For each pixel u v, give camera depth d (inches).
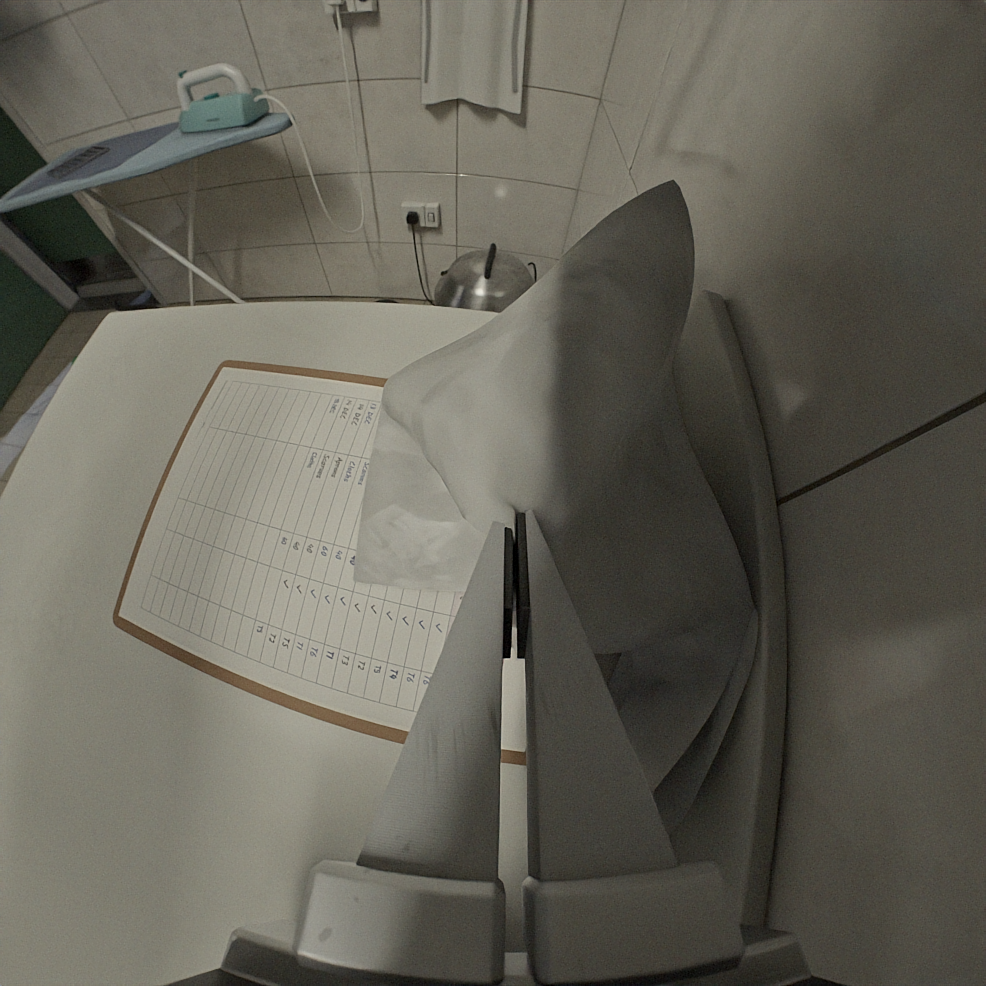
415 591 7.91
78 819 4.65
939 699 2.58
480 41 21.40
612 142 21.80
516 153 33.77
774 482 6.83
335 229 44.99
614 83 21.06
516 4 18.44
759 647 5.56
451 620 7.75
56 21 13.67
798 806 4.01
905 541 3.57
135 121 24.89
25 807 4.39
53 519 7.44
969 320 2.64
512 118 29.71
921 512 3.36
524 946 4.96
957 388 2.88
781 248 6.36
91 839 4.54
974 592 2.49
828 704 4.24
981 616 2.35
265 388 9.51
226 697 6.62
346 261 50.91
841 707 3.98
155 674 6.49
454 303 39.13
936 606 2.93
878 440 4.20
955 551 2.81
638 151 16.11
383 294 57.88
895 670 3.29
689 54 9.26
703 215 9.86
